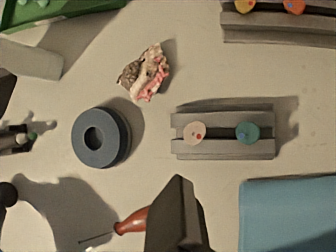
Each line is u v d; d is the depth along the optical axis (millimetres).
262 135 248
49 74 316
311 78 236
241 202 249
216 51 269
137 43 299
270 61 250
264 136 247
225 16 238
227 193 269
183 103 283
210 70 272
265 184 246
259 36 245
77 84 329
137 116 301
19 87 370
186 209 80
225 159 262
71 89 333
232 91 265
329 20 202
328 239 224
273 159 246
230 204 268
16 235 390
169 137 289
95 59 319
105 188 319
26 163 368
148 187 299
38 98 354
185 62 280
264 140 231
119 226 292
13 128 343
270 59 250
